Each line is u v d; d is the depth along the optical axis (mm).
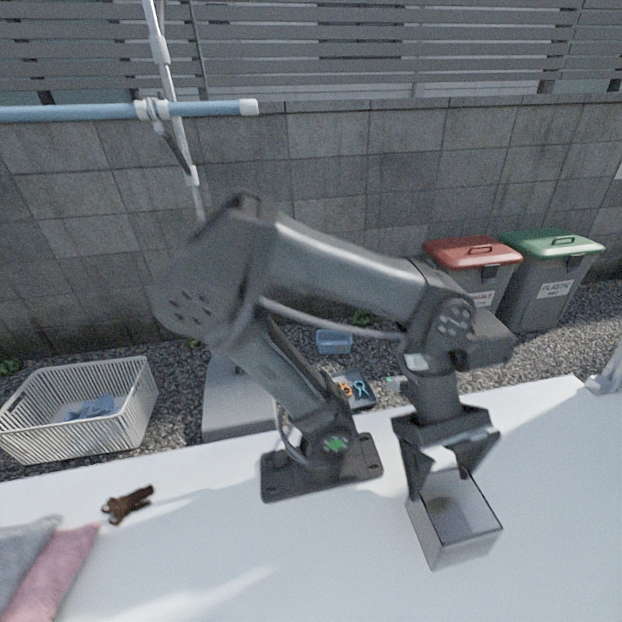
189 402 1534
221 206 289
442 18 1383
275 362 330
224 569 388
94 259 1602
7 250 1502
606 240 2219
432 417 367
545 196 1930
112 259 1620
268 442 535
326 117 1469
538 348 1805
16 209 1420
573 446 513
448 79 1512
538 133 1711
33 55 1195
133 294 1741
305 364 384
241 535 418
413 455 376
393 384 454
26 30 1157
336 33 1338
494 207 1900
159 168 1446
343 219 1751
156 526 430
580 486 460
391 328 1996
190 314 262
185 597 367
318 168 1582
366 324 1987
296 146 1509
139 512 445
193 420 1449
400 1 1324
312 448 406
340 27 1330
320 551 401
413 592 366
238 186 1553
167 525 430
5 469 1273
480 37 1449
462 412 375
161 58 858
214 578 381
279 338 345
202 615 354
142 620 351
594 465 486
